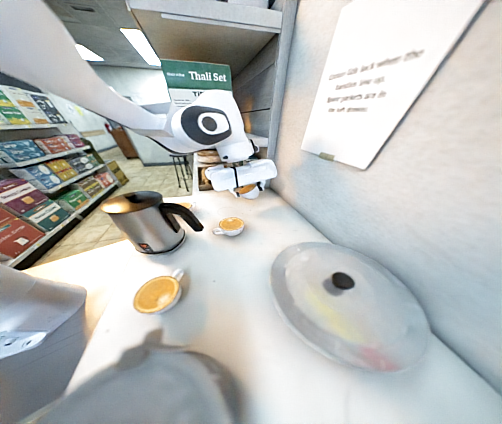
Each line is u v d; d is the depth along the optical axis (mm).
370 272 247
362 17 223
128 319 235
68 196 1562
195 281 291
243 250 361
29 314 308
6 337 299
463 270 182
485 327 174
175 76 429
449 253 190
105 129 5693
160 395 96
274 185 658
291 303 206
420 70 179
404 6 181
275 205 551
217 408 92
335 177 335
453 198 178
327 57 289
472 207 166
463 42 151
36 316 316
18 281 295
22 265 1108
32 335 327
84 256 529
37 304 317
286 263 263
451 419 157
